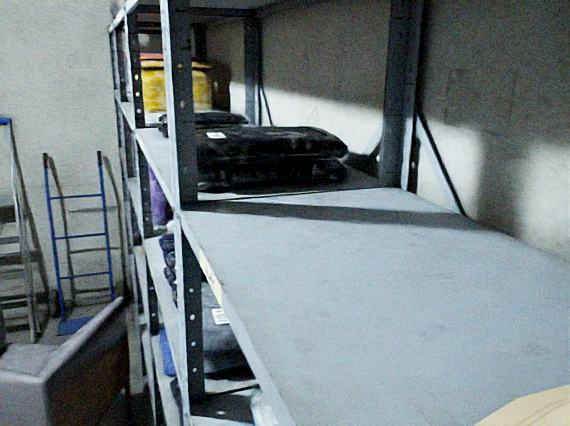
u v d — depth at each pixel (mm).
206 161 881
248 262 590
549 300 510
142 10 1565
